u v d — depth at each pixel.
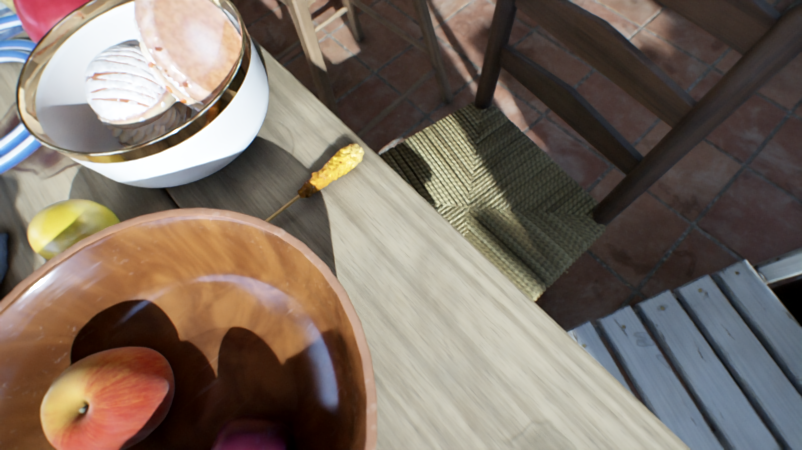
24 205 0.386
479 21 1.485
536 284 0.626
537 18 0.546
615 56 0.477
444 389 0.298
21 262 0.361
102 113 0.341
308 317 0.300
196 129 0.305
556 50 1.405
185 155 0.319
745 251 1.077
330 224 0.359
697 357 0.569
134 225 0.269
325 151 0.391
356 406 0.245
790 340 0.571
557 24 0.523
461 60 1.412
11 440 0.256
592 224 0.662
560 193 0.688
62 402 0.241
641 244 1.102
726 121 1.247
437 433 0.286
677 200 1.148
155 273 0.303
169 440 0.286
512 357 0.304
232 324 0.317
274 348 0.307
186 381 0.301
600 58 0.497
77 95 0.372
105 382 0.245
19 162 0.404
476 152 0.734
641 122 1.263
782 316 0.585
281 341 0.307
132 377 0.254
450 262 0.338
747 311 0.591
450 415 0.291
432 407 0.293
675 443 0.276
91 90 0.339
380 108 1.345
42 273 0.258
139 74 0.344
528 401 0.291
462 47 1.437
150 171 0.320
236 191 0.378
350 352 0.253
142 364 0.266
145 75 0.347
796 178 1.155
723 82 0.389
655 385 0.558
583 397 0.290
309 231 0.357
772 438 0.524
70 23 0.355
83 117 0.376
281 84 0.429
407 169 0.725
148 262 0.294
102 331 0.298
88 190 0.388
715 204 1.137
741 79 0.371
